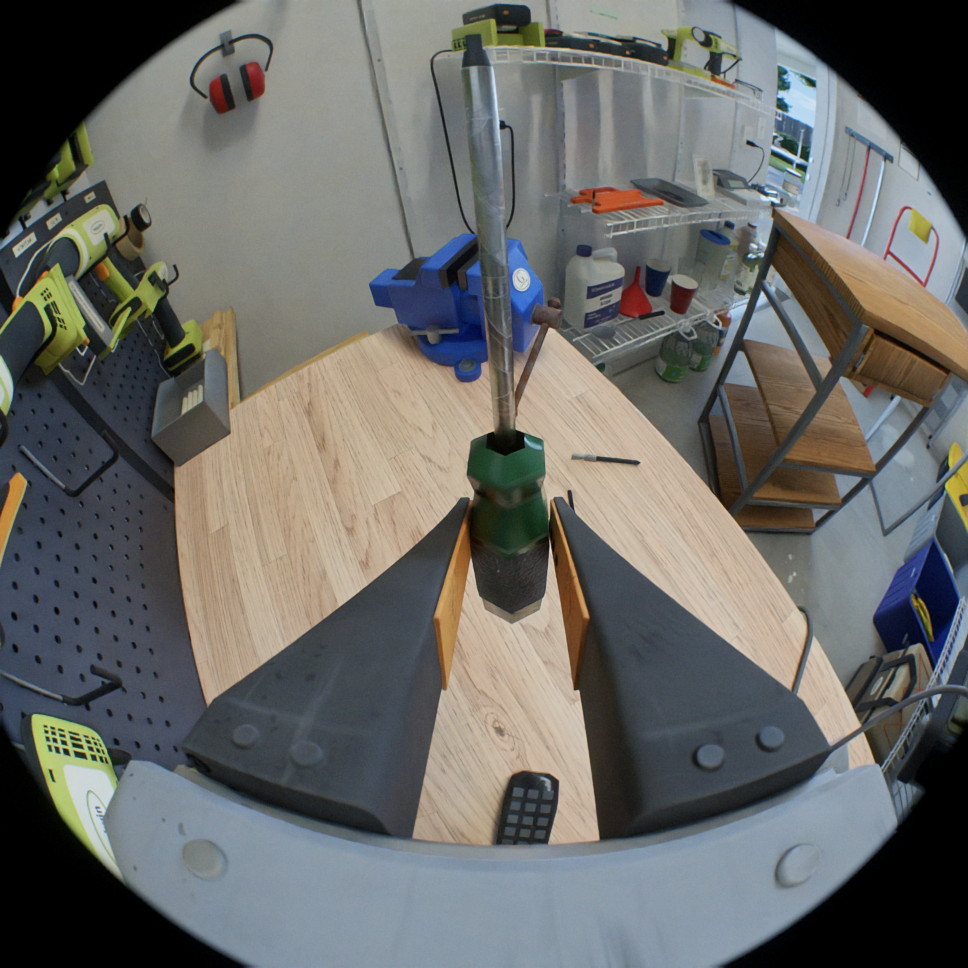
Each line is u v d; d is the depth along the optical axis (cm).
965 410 93.3
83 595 20.5
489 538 12.8
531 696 30.8
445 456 44.1
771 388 99.7
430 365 52.0
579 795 25.6
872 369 54.1
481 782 27.1
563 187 86.4
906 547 107.3
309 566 38.7
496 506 11.8
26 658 10.1
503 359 8.9
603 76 59.3
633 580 8.5
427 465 43.7
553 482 41.3
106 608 23.1
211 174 46.3
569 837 23.5
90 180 26.6
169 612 33.4
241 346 81.0
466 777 27.4
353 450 45.8
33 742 5.2
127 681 21.2
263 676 5.5
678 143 82.8
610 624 7.0
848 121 66.2
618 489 40.1
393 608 7.8
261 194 56.5
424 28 38.2
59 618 16.1
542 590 15.9
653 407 158.6
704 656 5.7
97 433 32.4
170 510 43.0
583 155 80.6
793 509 121.2
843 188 112.0
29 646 11.1
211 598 37.4
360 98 49.0
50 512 19.1
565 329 117.0
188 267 58.7
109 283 31.0
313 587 37.5
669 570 35.2
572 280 103.0
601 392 47.0
